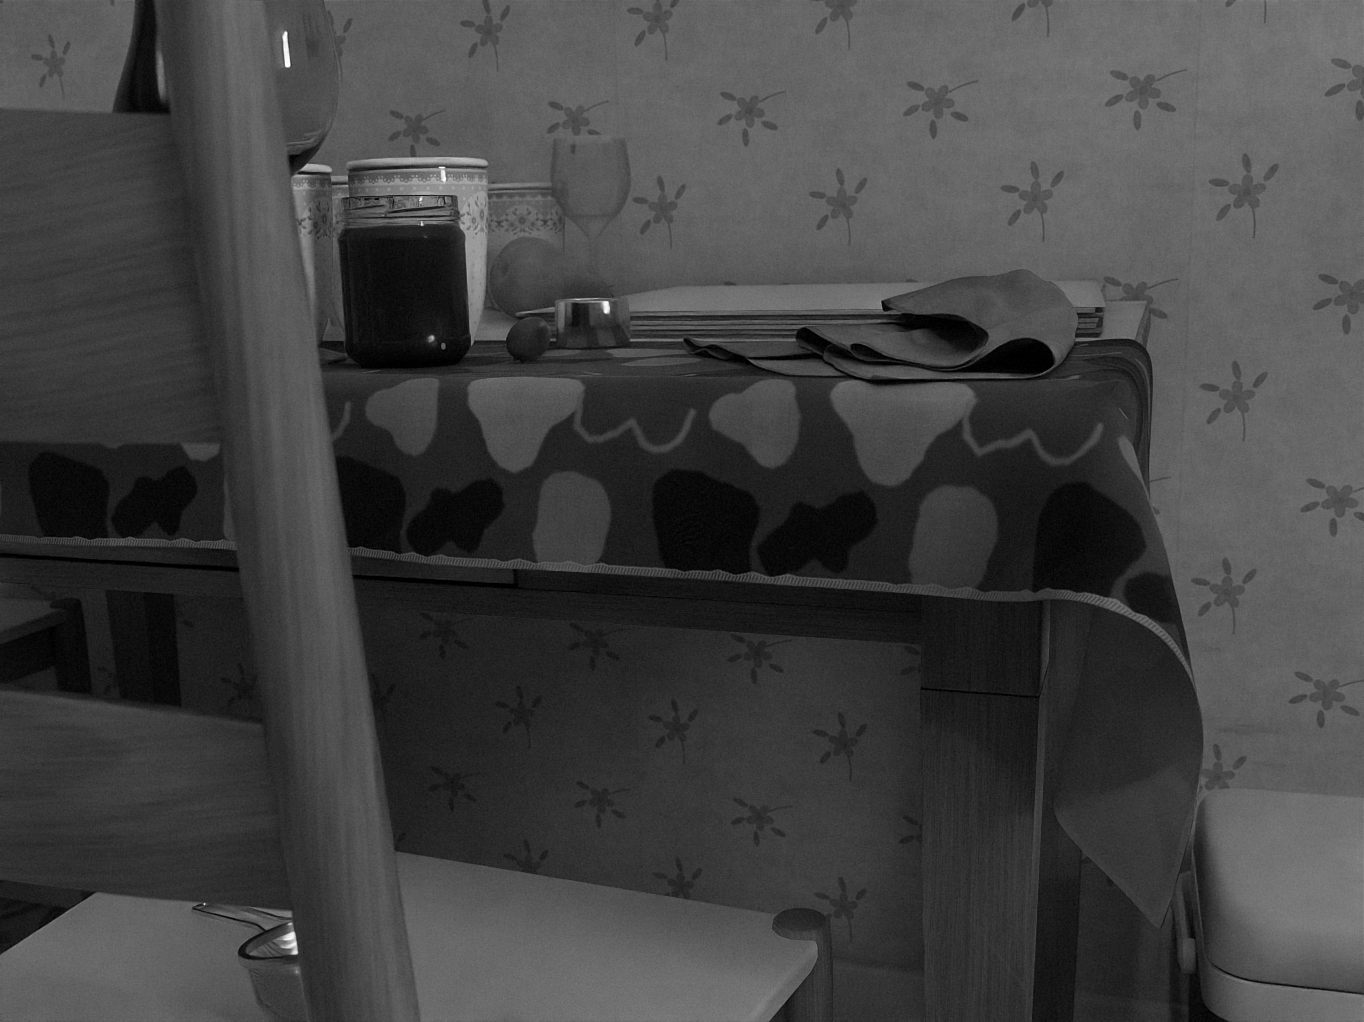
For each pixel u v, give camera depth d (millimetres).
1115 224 1273
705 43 1358
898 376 653
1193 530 1303
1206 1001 1054
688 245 1401
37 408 376
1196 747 561
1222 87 1225
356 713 389
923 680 682
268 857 406
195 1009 690
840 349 737
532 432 673
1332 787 1307
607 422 662
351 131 1492
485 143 1447
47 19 1583
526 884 814
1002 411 606
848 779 1455
